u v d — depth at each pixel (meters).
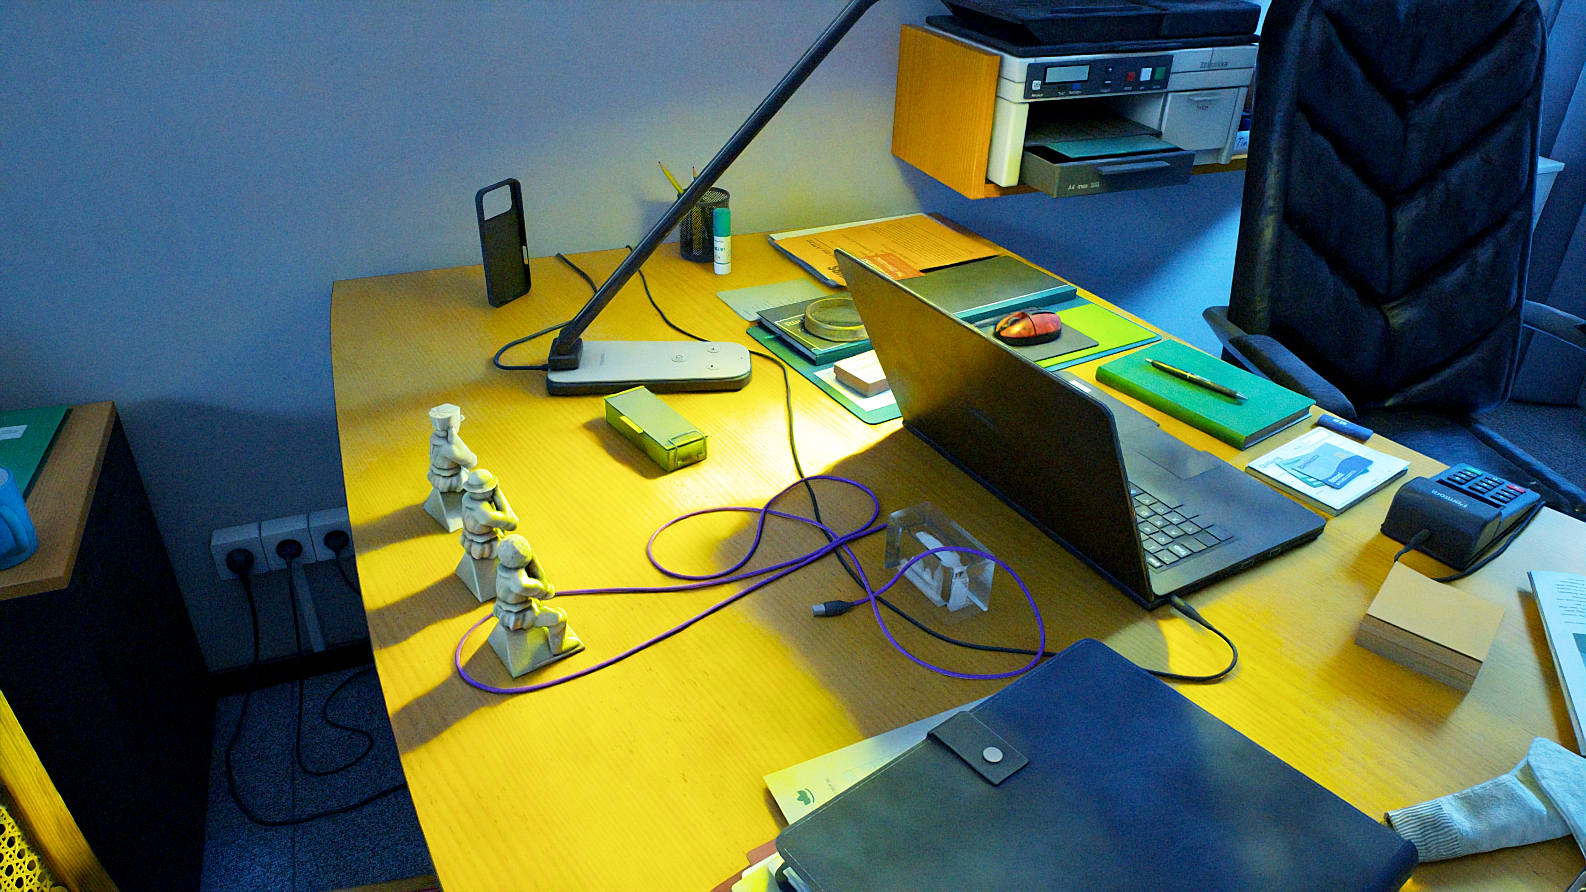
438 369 1.305
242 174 1.445
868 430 1.205
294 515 1.719
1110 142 1.569
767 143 1.717
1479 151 1.687
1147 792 0.677
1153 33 1.557
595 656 0.871
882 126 1.782
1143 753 0.706
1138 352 1.357
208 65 1.367
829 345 1.349
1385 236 1.698
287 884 1.513
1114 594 0.960
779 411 1.237
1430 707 0.847
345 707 1.811
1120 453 0.800
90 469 1.342
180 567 1.688
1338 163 1.638
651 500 1.070
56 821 0.883
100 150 1.367
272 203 1.477
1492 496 1.058
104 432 1.423
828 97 1.719
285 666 1.838
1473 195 1.690
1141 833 0.649
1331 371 1.744
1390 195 1.718
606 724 0.807
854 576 0.967
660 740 0.794
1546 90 2.645
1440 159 1.694
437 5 1.435
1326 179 1.637
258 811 1.620
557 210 1.638
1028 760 0.695
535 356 1.343
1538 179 2.592
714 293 1.535
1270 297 1.676
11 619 1.163
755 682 0.850
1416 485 1.032
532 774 0.763
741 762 0.778
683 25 1.573
